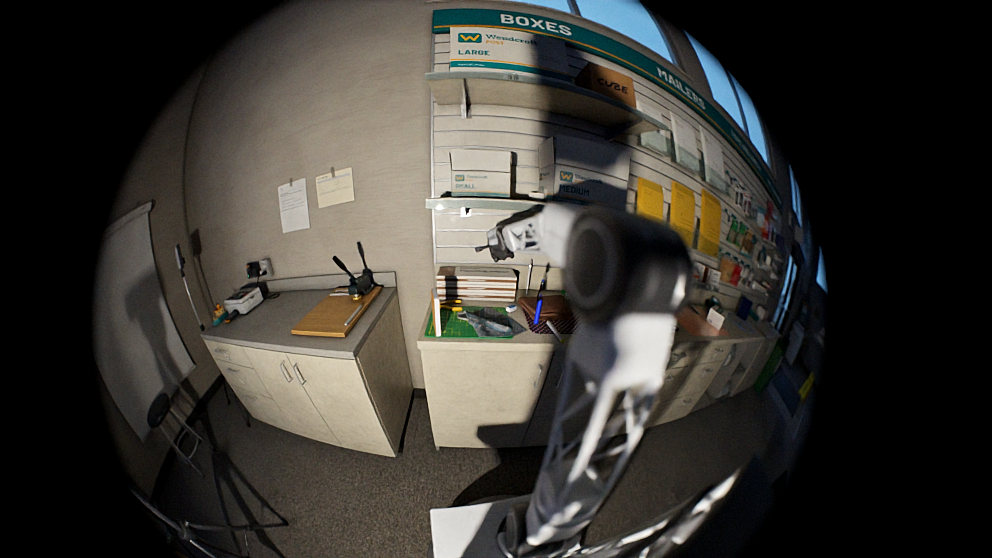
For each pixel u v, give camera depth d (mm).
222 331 780
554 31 340
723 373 1017
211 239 970
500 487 1032
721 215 688
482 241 1006
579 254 193
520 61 373
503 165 645
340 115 685
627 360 163
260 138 665
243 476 810
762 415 688
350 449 1200
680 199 714
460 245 1032
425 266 1101
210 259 1057
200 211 828
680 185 682
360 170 852
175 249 584
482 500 776
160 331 670
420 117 722
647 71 331
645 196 756
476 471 1126
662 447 1031
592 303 181
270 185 842
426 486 1041
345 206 943
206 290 1211
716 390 1071
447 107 682
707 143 448
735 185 480
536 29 353
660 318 155
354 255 1079
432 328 814
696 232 819
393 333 1130
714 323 794
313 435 1089
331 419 949
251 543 439
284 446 1116
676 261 132
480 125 725
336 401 859
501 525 409
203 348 1239
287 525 657
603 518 760
